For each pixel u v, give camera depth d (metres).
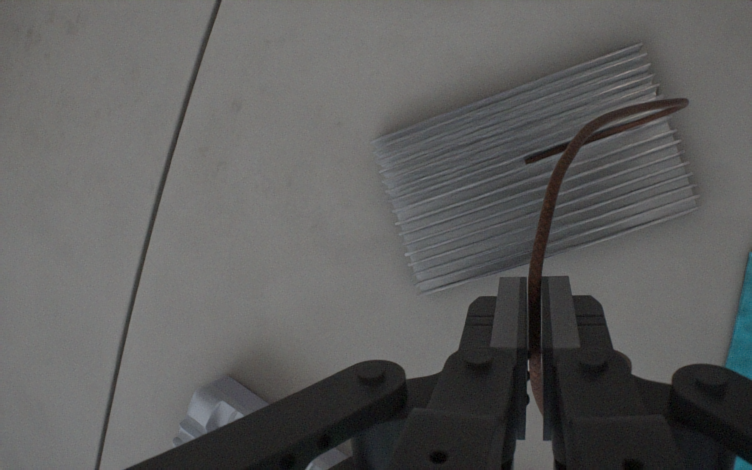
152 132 0.369
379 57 0.318
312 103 0.331
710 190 0.259
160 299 0.363
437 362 0.302
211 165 0.353
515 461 0.286
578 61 0.282
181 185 0.360
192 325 0.354
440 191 0.301
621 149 0.261
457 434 0.065
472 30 0.301
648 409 0.077
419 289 0.307
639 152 0.268
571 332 0.097
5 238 0.419
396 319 0.311
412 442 0.065
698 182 0.261
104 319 0.380
